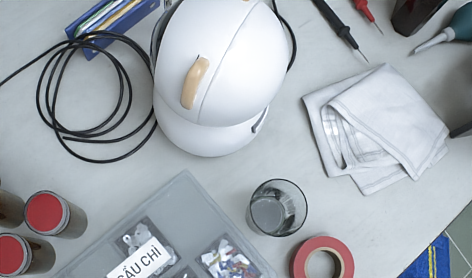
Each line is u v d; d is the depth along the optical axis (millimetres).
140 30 461
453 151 467
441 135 463
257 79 287
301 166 443
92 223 407
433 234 440
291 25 482
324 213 433
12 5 453
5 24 447
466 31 474
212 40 275
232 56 277
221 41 276
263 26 287
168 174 426
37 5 456
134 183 420
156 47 293
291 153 445
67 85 437
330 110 448
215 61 276
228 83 281
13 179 408
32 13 453
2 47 440
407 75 484
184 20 282
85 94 437
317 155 447
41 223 320
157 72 296
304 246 404
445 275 1344
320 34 483
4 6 452
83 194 412
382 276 424
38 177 411
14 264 310
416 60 490
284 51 301
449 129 473
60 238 400
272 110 454
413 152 444
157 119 395
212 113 299
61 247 398
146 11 456
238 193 429
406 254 432
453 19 483
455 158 465
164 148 432
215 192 427
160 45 288
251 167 437
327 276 418
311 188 438
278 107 456
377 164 435
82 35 422
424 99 478
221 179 431
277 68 296
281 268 415
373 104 450
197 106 295
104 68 446
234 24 279
